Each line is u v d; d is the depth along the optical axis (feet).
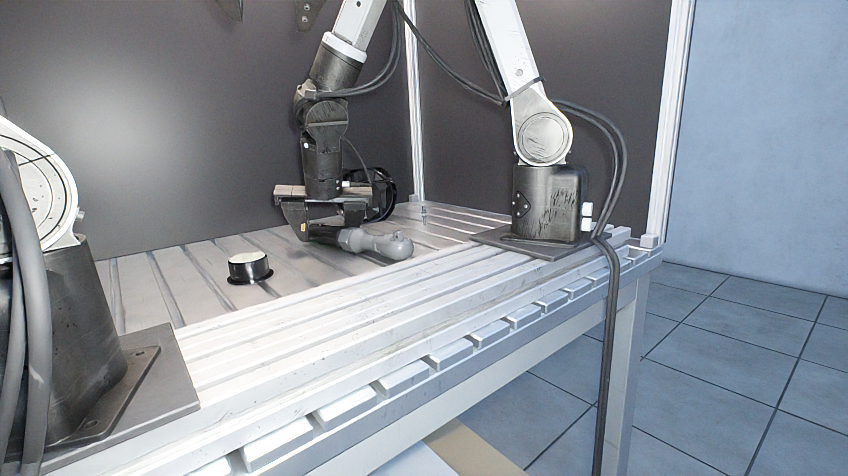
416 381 1.031
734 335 6.152
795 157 7.280
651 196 1.885
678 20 1.667
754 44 7.377
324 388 0.903
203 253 2.164
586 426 4.488
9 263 0.605
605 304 1.732
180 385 0.769
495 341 1.225
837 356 5.516
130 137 2.108
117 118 2.060
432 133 3.128
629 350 2.020
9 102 1.810
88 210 2.056
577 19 2.047
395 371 1.033
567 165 1.508
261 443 0.815
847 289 7.130
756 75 7.449
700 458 4.000
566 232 1.506
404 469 2.362
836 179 6.938
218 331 1.015
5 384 0.470
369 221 2.670
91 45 1.946
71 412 0.638
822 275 7.345
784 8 6.975
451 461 3.190
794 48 6.987
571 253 1.452
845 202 6.914
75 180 2.003
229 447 0.788
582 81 2.095
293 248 2.173
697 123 8.324
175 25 2.139
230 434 0.784
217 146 2.375
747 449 4.078
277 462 0.819
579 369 5.516
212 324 1.054
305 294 1.218
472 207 2.950
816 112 6.949
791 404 4.661
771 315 6.691
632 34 1.861
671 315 6.860
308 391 0.886
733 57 7.648
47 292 0.451
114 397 0.722
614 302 1.407
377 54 2.921
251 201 2.557
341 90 1.606
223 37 2.289
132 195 2.161
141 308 1.497
